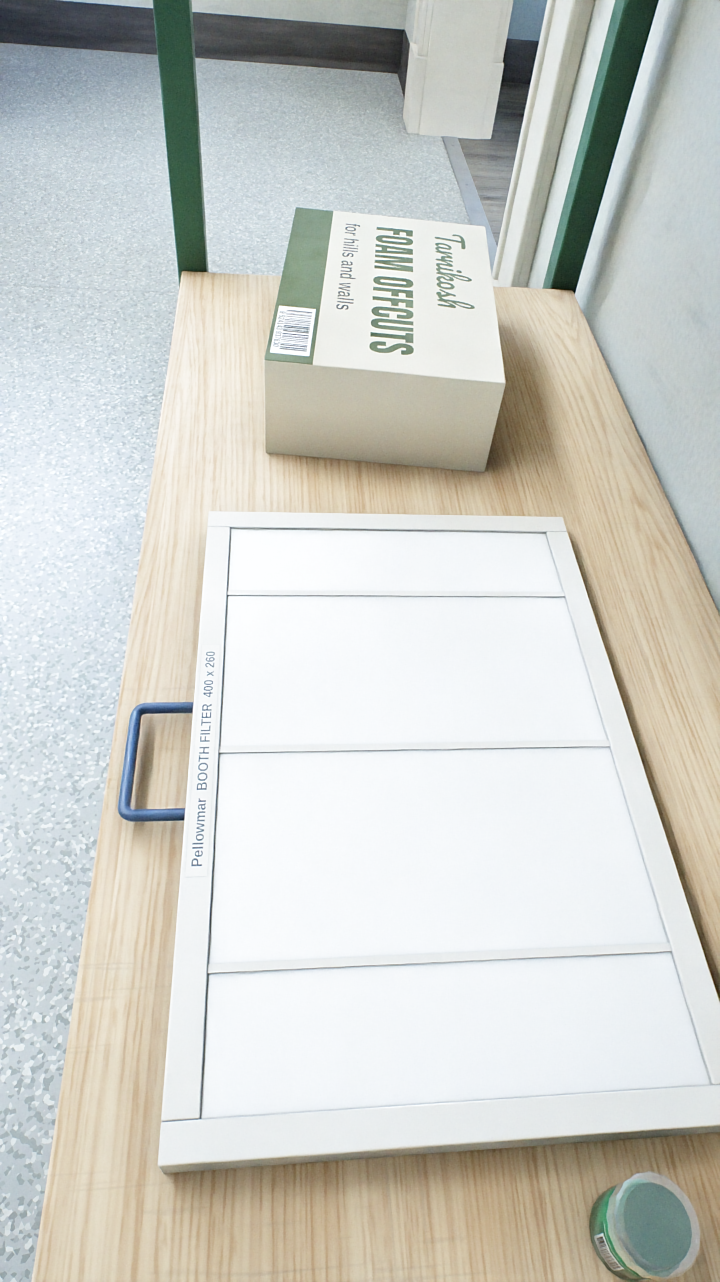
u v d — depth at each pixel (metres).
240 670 0.507
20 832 0.781
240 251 1.551
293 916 0.413
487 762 0.480
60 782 0.817
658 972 0.411
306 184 1.768
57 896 0.745
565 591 0.573
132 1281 0.331
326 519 0.599
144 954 0.412
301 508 0.634
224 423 0.693
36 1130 0.630
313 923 0.411
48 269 1.447
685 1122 0.367
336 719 0.490
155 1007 0.397
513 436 0.717
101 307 1.383
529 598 0.568
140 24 2.166
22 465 1.113
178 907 0.409
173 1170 0.350
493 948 0.411
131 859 0.443
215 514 0.592
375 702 0.501
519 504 0.659
